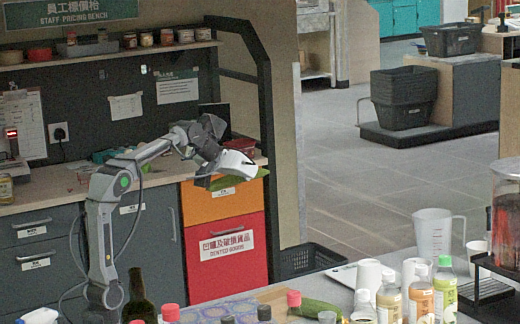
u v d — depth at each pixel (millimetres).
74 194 3558
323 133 8352
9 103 3849
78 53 3827
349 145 7861
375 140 7908
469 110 7849
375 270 2296
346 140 8044
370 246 5421
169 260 3848
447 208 6047
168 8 4192
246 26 3945
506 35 7896
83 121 4062
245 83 4474
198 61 4284
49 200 3507
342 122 8764
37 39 3921
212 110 4109
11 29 3811
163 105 4240
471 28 7894
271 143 3958
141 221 3745
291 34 4547
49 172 3906
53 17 3888
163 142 2317
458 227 5671
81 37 3980
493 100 7965
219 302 2498
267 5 4446
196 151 2436
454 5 14781
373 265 2317
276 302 2488
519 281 2172
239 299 2509
